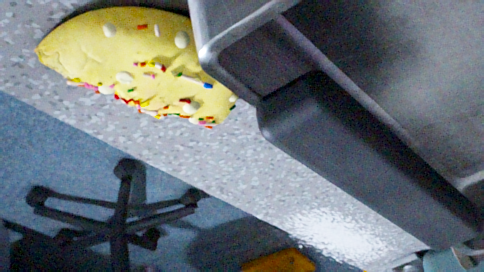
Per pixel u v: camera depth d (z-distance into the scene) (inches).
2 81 12.36
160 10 11.44
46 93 12.81
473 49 13.18
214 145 15.19
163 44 11.50
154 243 92.54
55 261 96.45
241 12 8.82
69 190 81.97
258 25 8.87
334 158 10.59
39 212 79.23
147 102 12.25
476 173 17.51
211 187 16.68
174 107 12.66
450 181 17.47
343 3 11.45
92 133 14.04
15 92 12.65
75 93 12.94
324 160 10.58
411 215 12.88
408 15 12.01
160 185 84.71
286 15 11.43
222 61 9.52
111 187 83.07
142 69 11.76
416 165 11.75
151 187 84.72
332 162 10.68
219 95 12.82
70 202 84.24
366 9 11.68
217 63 9.36
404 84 13.68
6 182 78.34
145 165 80.41
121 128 14.07
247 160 15.96
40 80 12.50
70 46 11.34
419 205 12.58
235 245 102.98
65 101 13.08
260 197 17.56
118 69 11.70
